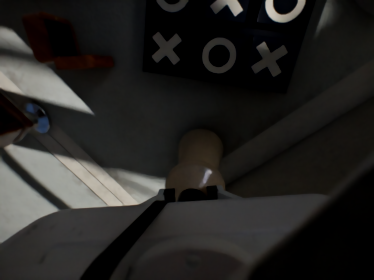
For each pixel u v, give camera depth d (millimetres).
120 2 265
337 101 273
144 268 70
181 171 197
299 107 282
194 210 120
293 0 204
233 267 71
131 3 263
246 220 106
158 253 71
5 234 464
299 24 211
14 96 336
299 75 267
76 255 91
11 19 291
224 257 70
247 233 98
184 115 307
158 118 315
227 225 103
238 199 131
